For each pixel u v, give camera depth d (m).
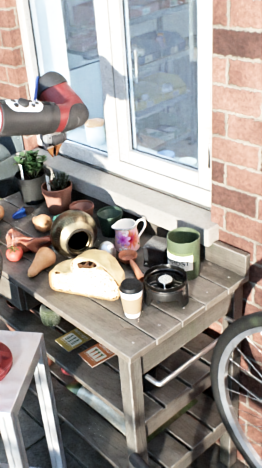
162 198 1.981
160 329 1.588
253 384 1.956
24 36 2.297
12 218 2.268
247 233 1.708
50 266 1.933
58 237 1.889
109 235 2.040
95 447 1.988
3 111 1.411
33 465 2.285
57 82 1.622
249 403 2.013
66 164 2.342
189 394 1.811
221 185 1.715
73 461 2.278
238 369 1.948
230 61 1.517
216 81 1.579
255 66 1.464
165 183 1.982
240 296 1.795
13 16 2.266
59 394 2.219
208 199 1.850
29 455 2.329
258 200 1.627
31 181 2.276
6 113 1.415
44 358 1.782
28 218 2.252
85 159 2.300
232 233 1.756
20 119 1.442
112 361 1.922
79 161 2.398
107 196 2.108
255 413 2.009
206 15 1.584
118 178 2.165
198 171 1.857
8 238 2.065
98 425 2.065
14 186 2.739
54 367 2.352
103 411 2.028
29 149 2.525
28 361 1.662
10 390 1.570
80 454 2.303
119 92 1.990
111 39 1.917
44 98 1.644
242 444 1.620
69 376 2.296
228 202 1.719
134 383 1.582
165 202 1.953
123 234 1.920
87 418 2.099
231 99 1.563
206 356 1.889
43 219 2.100
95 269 1.695
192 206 1.906
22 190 2.321
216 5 1.484
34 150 2.520
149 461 1.909
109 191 2.087
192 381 1.801
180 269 1.699
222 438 2.121
